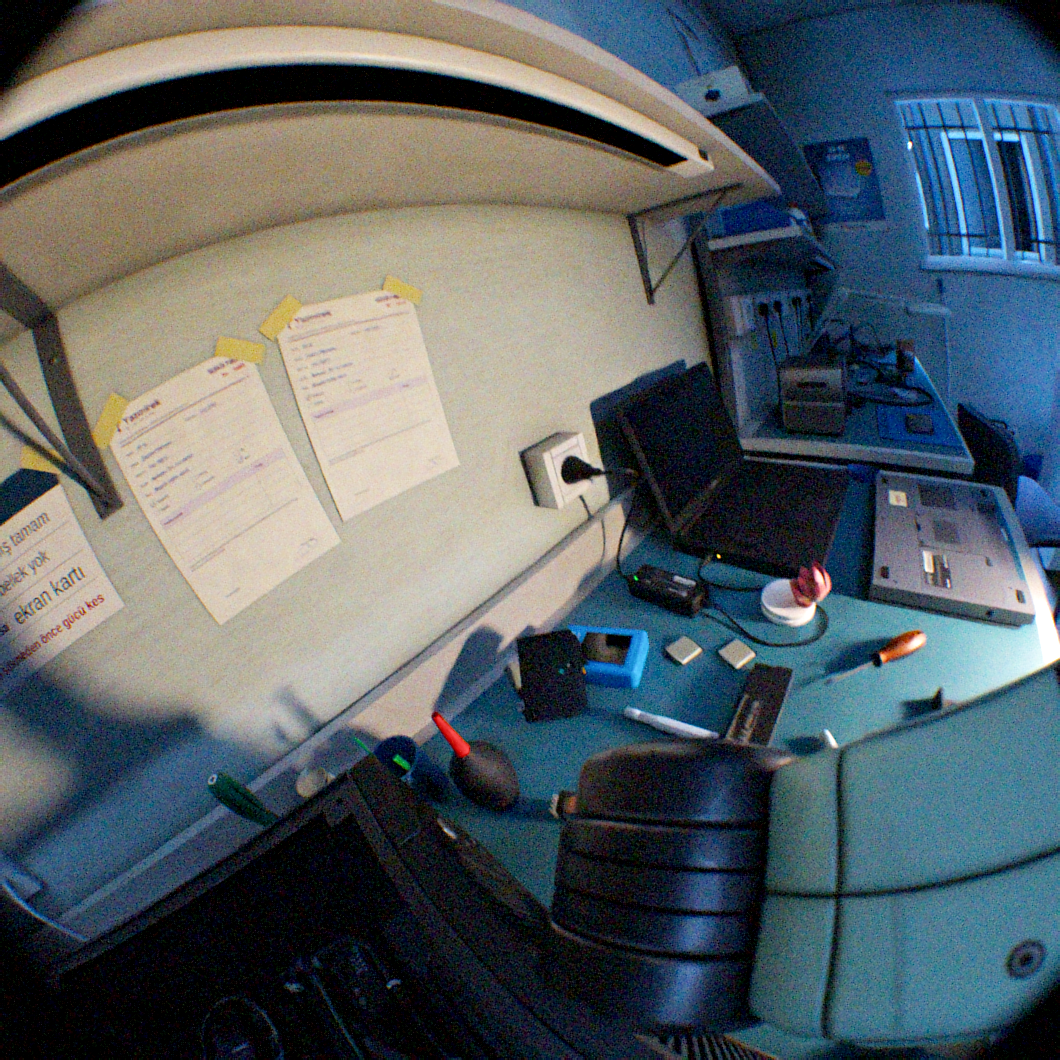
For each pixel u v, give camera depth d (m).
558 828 0.282
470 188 0.331
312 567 0.335
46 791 0.110
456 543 0.454
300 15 0.055
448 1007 0.136
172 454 0.228
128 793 0.184
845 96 0.994
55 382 0.137
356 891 0.189
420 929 0.119
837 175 1.352
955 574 0.323
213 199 0.155
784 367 0.792
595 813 0.058
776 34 0.940
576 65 0.150
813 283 1.850
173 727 0.233
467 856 0.175
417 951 0.184
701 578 0.520
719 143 0.290
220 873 0.117
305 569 0.331
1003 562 0.310
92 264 0.119
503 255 0.430
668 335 0.730
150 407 0.207
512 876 0.239
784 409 0.845
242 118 0.101
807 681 0.335
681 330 0.767
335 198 0.247
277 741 0.313
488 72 0.128
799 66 1.023
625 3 0.477
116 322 0.169
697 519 0.632
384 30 0.085
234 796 0.200
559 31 0.122
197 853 0.213
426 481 0.414
